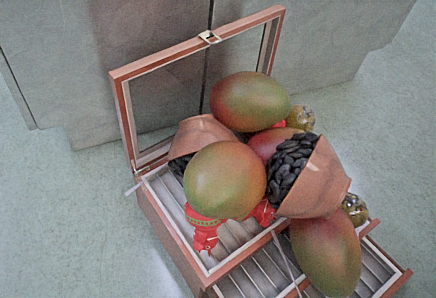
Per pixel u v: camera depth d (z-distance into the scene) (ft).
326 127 2.800
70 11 1.780
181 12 2.013
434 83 3.168
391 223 2.251
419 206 2.334
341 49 2.793
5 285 1.979
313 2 2.307
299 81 2.937
